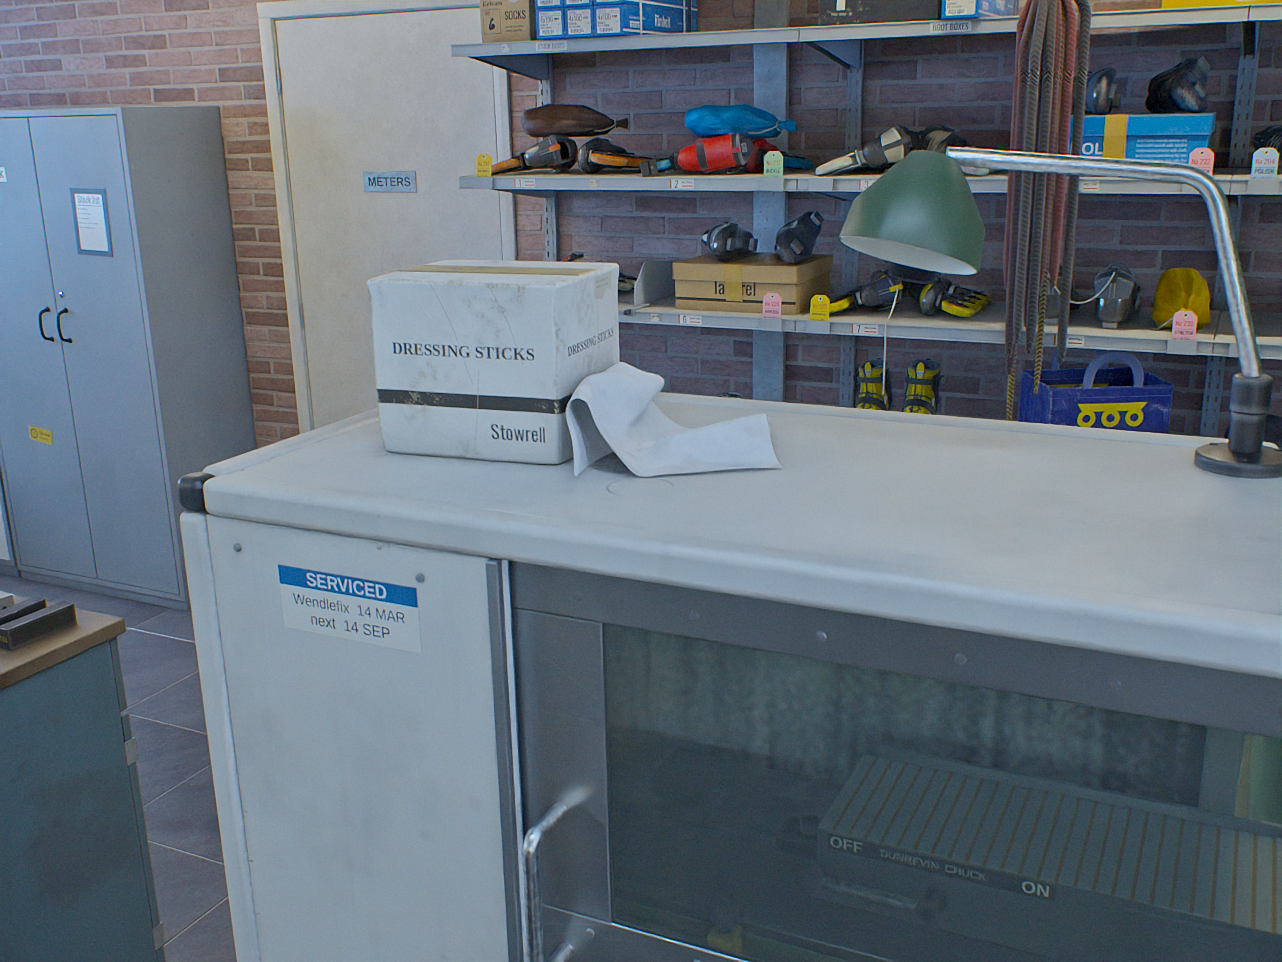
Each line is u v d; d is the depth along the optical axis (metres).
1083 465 1.137
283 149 4.486
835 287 3.746
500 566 1.017
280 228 4.577
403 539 1.051
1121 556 0.909
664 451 1.174
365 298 4.512
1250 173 2.942
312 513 1.087
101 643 2.362
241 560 1.145
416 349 1.186
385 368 1.203
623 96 3.878
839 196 3.480
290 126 4.458
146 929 2.541
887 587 0.871
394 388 1.207
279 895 1.245
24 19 4.876
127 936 2.497
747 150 3.399
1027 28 2.754
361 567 1.084
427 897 1.155
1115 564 0.893
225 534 1.146
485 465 1.181
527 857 1.033
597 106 3.926
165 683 4.098
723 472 1.141
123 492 4.666
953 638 0.883
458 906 1.140
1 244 4.603
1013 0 3.235
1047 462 1.149
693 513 1.027
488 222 4.207
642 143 3.892
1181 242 3.303
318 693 1.147
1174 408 3.418
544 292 1.125
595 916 1.095
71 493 4.794
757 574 0.913
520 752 1.084
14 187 4.497
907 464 1.153
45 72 4.904
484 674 1.055
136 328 4.415
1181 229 3.295
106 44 4.729
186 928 2.855
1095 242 3.395
